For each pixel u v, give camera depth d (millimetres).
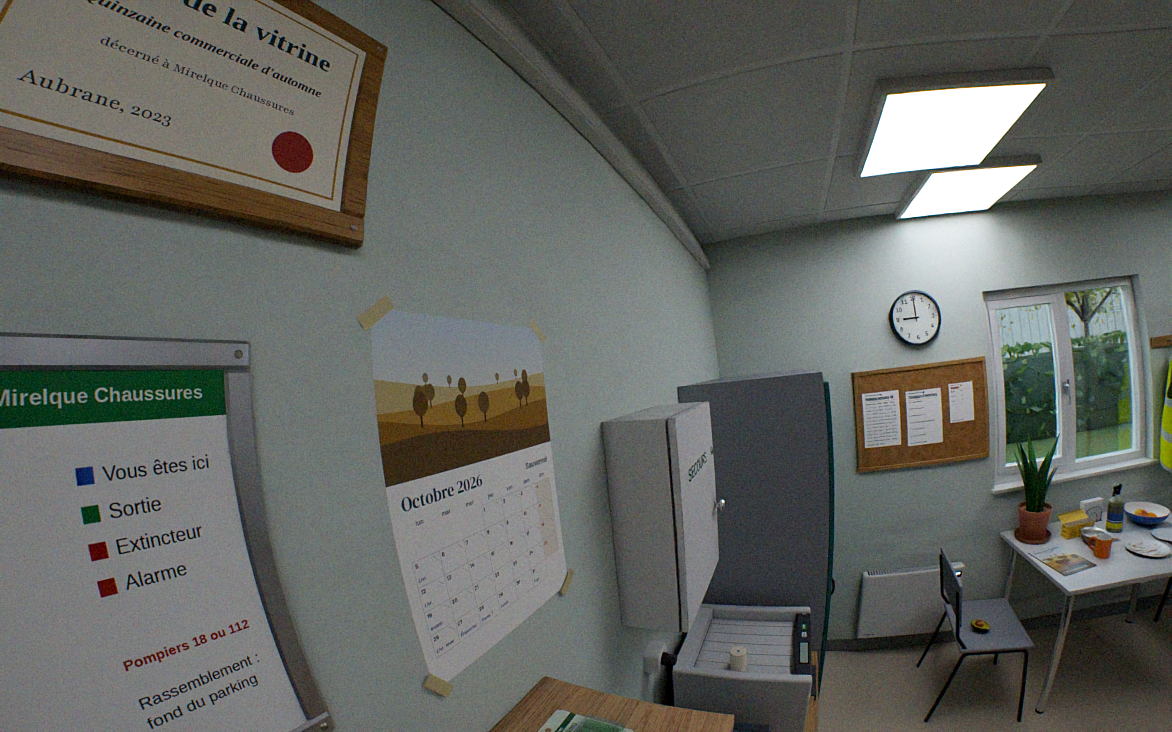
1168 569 572
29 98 73
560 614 565
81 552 102
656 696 895
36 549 81
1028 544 1199
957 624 1082
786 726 725
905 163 1141
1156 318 961
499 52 557
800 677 738
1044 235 1319
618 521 758
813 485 1122
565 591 579
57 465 100
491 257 528
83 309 123
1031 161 950
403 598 329
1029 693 893
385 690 278
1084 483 1187
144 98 135
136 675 106
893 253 1764
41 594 77
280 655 198
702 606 1182
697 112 1004
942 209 1531
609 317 874
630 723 382
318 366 293
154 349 162
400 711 283
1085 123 667
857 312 1866
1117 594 982
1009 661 1130
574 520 644
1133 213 998
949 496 1603
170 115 155
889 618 1624
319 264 299
